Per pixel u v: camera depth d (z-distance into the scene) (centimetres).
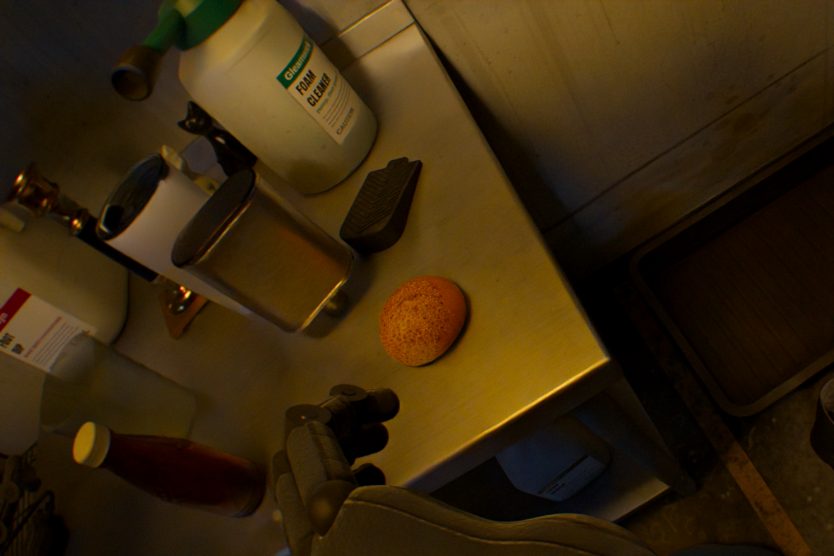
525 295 42.4
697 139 119.9
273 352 47.6
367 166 56.8
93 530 43.7
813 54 116.7
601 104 100.2
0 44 44.3
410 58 65.6
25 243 46.7
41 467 51.4
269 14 43.8
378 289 47.3
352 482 15.6
